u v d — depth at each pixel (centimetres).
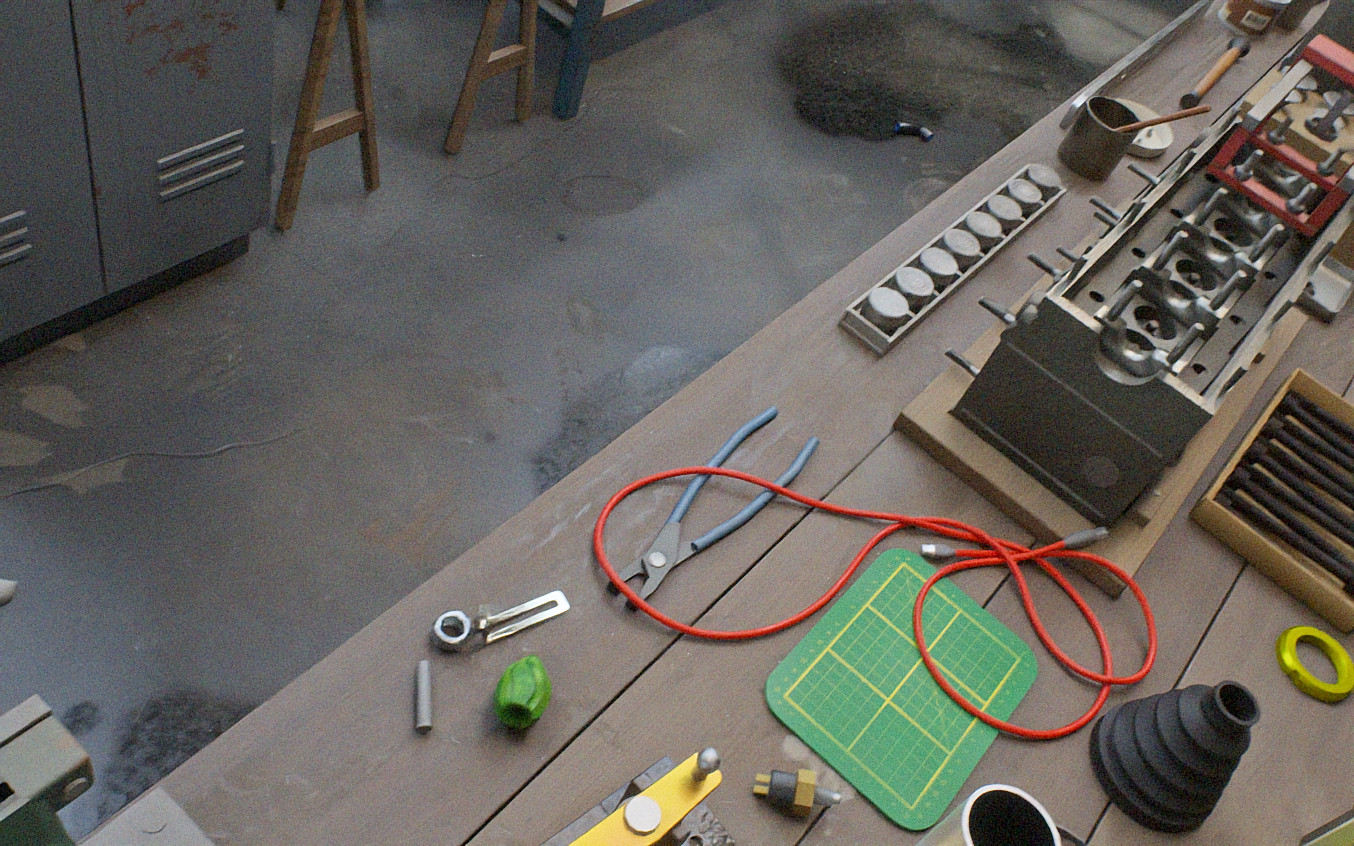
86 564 161.6
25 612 155.2
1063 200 121.7
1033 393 88.1
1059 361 85.5
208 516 171.1
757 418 89.4
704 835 67.9
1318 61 104.8
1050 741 79.0
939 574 84.3
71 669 152.2
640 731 71.3
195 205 180.2
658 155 254.5
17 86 143.9
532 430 197.4
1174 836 77.0
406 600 72.6
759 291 235.4
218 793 62.5
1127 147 123.2
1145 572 91.3
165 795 61.0
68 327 183.5
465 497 185.2
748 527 83.5
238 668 158.1
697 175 253.8
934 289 104.4
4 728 46.6
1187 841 77.0
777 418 91.0
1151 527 92.0
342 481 181.0
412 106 242.3
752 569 81.3
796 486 87.1
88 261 170.8
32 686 149.6
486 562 75.9
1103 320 83.6
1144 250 99.9
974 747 76.6
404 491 182.9
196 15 157.5
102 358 183.3
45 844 46.7
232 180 182.9
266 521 173.1
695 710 73.2
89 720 148.8
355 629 166.2
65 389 178.0
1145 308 90.4
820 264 246.0
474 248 221.0
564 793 67.6
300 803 63.2
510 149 242.2
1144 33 357.7
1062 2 356.0
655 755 70.6
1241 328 96.5
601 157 248.7
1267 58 156.8
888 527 86.3
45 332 180.5
